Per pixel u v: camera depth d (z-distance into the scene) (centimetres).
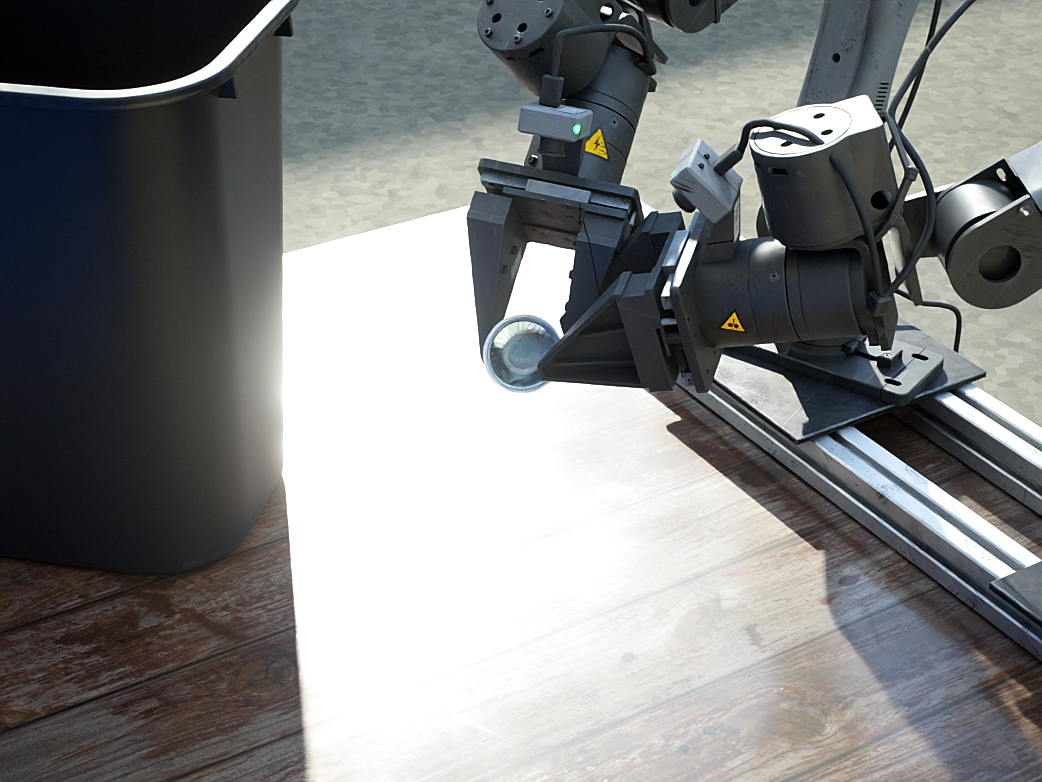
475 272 116.7
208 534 132.6
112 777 116.5
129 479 128.2
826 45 138.6
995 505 140.9
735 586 132.6
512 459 146.6
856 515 138.9
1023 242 104.5
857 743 118.8
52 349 123.2
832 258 105.6
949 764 117.1
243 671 125.1
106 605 131.2
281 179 132.2
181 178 116.4
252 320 130.2
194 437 127.4
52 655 126.6
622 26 113.5
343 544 137.2
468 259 175.3
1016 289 106.0
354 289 170.4
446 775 116.5
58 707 122.1
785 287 106.4
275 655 126.4
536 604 131.0
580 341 112.7
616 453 147.2
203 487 130.1
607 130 117.3
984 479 143.9
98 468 128.2
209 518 131.9
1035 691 122.9
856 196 101.2
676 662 125.6
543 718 120.9
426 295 169.4
